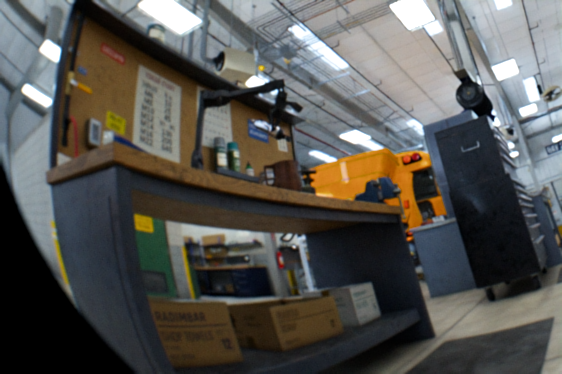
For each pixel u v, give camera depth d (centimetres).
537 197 405.8
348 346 118.3
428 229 416.5
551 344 119.7
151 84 153.8
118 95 129.5
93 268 52.9
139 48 151.5
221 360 73.3
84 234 58.3
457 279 381.9
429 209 831.6
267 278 812.2
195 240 906.1
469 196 301.8
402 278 201.8
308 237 225.2
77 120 100.0
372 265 209.0
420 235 415.0
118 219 58.4
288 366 83.8
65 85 98.5
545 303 201.8
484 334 164.4
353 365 139.0
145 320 46.8
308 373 89.1
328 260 215.4
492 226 286.4
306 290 978.6
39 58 635.8
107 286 49.9
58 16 716.3
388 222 208.6
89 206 61.9
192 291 504.0
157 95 155.5
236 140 204.4
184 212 118.0
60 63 97.5
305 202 138.0
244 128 216.4
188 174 87.9
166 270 474.2
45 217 282.7
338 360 107.3
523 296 248.7
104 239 56.4
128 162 68.4
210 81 193.5
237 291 745.2
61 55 99.1
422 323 186.0
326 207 151.5
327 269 212.6
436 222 416.6
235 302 585.1
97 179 65.2
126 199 63.8
